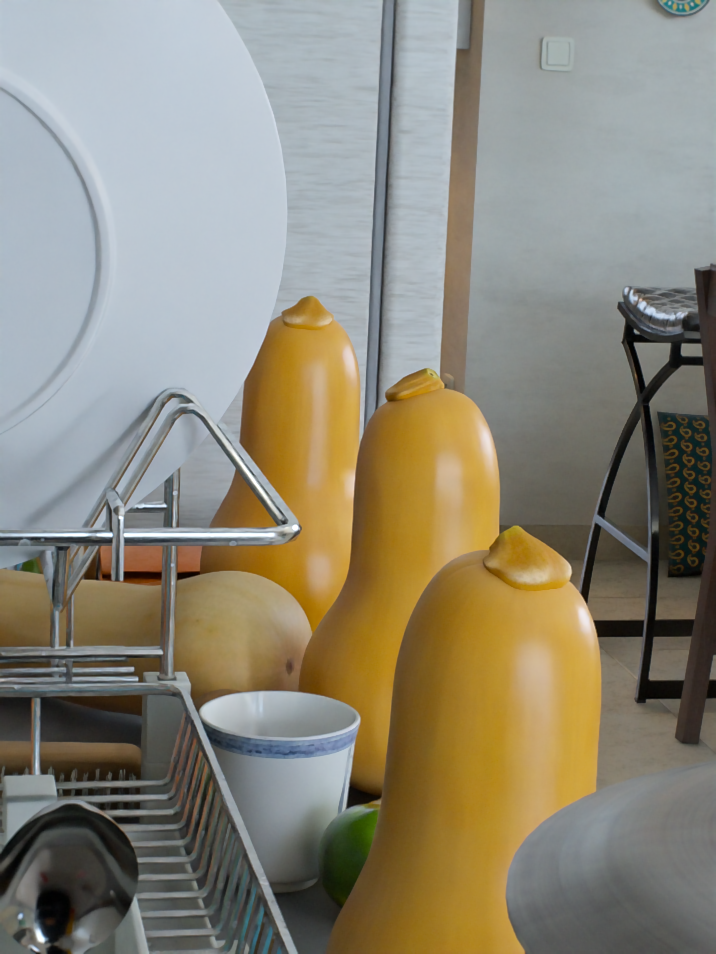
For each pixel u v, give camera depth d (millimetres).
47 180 715
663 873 303
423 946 854
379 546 1245
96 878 650
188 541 727
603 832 324
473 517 1240
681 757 4278
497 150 5562
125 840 631
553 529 5776
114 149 717
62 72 703
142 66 713
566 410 5731
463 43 5614
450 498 1232
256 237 753
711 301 4157
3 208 717
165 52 715
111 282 734
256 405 1537
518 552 862
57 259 728
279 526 737
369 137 1872
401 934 860
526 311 5659
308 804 1115
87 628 1367
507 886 317
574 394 5726
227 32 721
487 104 5534
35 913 652
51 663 1197
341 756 1121
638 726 4455
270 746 1101
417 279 1904
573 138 5592
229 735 1107
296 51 1846
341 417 1538
